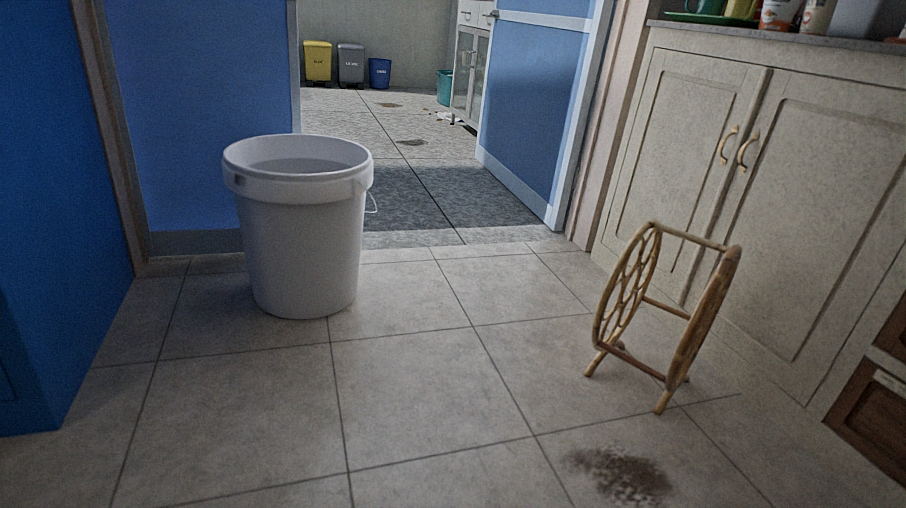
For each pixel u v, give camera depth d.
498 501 0.881
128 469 0.858
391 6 4.623
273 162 1.370
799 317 1.069
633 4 1.529
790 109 1.061
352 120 3.433
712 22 1.266
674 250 1.419
